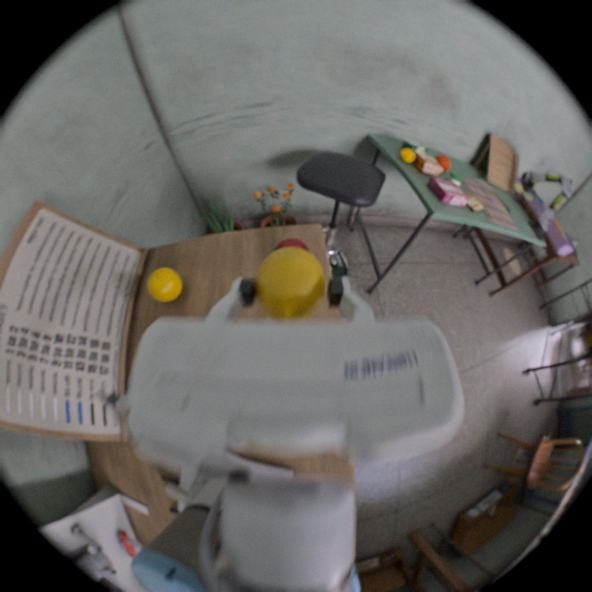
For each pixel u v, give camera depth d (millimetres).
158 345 92
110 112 219
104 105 178
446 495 570
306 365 87
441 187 446
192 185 917
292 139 747
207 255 369
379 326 101
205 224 1201
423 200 479
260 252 368
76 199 237
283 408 76
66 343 170
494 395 828
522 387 793
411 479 687
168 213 740
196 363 87
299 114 615
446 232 1413
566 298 702
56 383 130
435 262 1271
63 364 154
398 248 1312
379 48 256
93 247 247
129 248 330
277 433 56
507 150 447
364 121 634
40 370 107
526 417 661
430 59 223
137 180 481
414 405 72
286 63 367
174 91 378
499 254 1354
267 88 476
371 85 443
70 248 196
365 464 769
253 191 1053
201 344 94
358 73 396
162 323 102
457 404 61
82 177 233
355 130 690
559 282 810
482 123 414
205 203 1073
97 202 319
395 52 253
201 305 327
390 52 261
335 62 358
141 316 318
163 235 717
